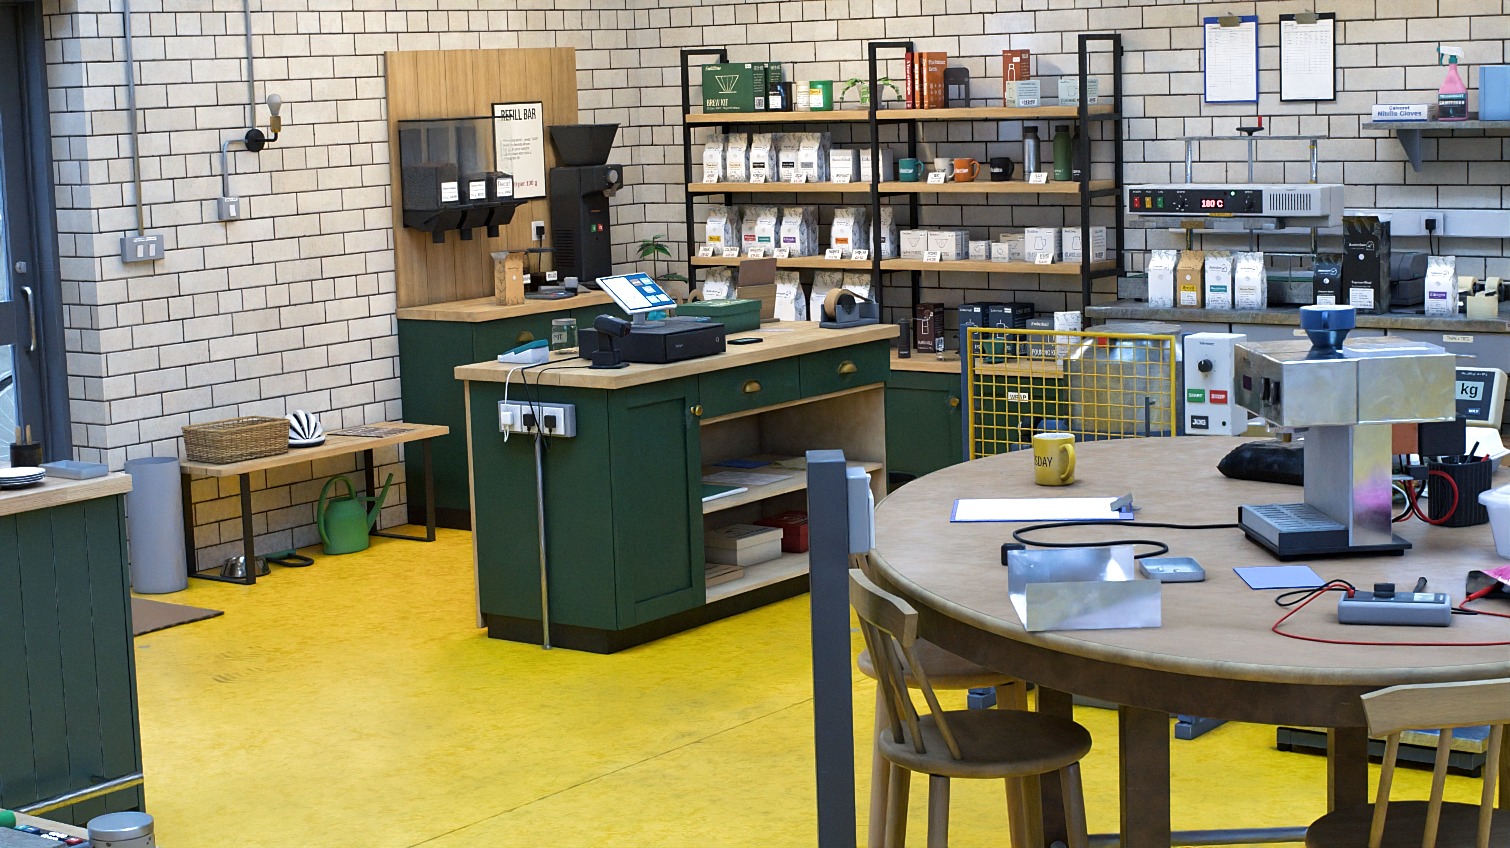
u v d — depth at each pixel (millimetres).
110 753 6147
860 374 9054
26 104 9319
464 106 10738
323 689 7789
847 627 4032
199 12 9593
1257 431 6959
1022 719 4355
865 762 6774
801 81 10887
